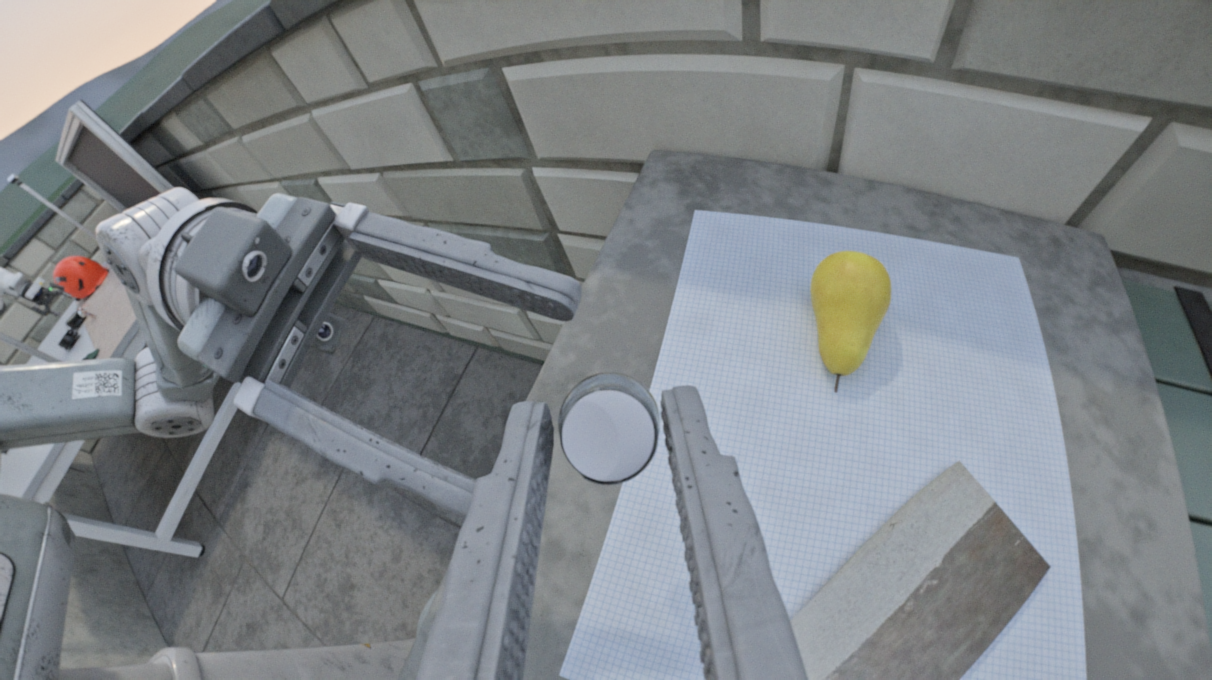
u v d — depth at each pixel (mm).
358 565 1142
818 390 295
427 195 783
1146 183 227
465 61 482
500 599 70
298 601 1111
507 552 81
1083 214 290
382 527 1195
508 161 638
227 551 1275
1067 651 152
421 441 1325
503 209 736
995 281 291
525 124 550
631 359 351
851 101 342
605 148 531
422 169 733
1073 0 172
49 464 788
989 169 309
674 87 413
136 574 1322
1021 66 224
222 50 532
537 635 255
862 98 327
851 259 270
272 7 429
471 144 615
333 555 1177
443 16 417
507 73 478
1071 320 251
